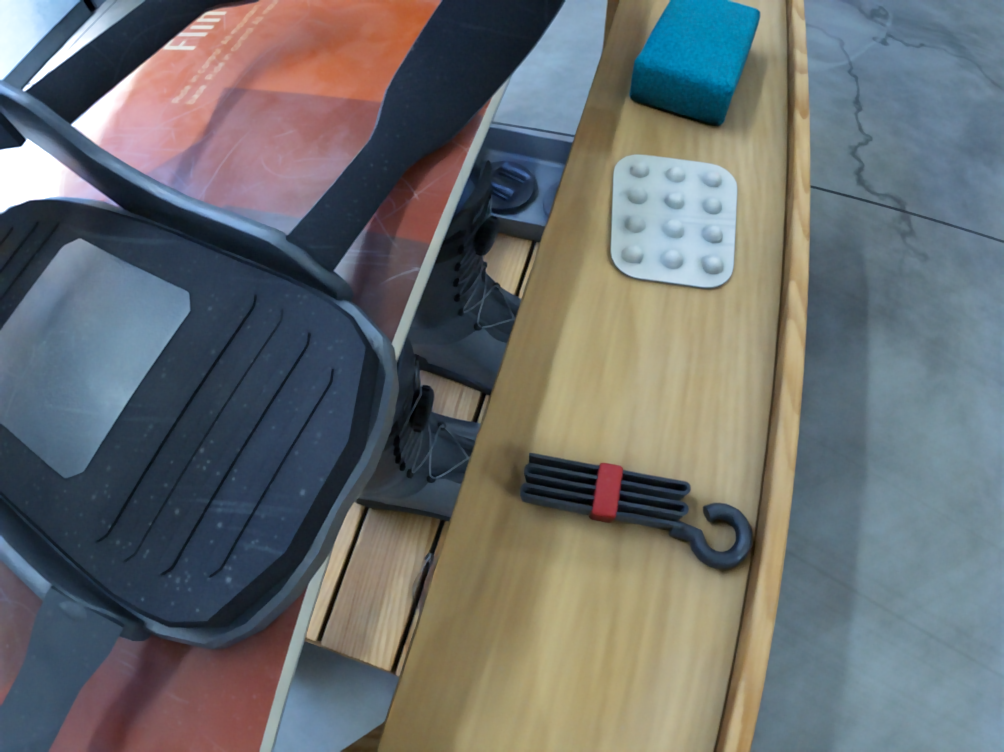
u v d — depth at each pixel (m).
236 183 0.244
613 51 0.416
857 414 0.846
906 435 0.825
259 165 0.248
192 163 0.253
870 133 1.109
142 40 0.225
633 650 0.242
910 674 0.674
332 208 0.203
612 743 0.225
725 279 0.320
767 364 0.298
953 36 1.273
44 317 0.194
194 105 0.272
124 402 0.176
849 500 0.790
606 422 0.289
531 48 0.227
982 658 0.670
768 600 0.236
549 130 1.138
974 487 0.780
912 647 0.690
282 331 0.182
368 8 0.299
